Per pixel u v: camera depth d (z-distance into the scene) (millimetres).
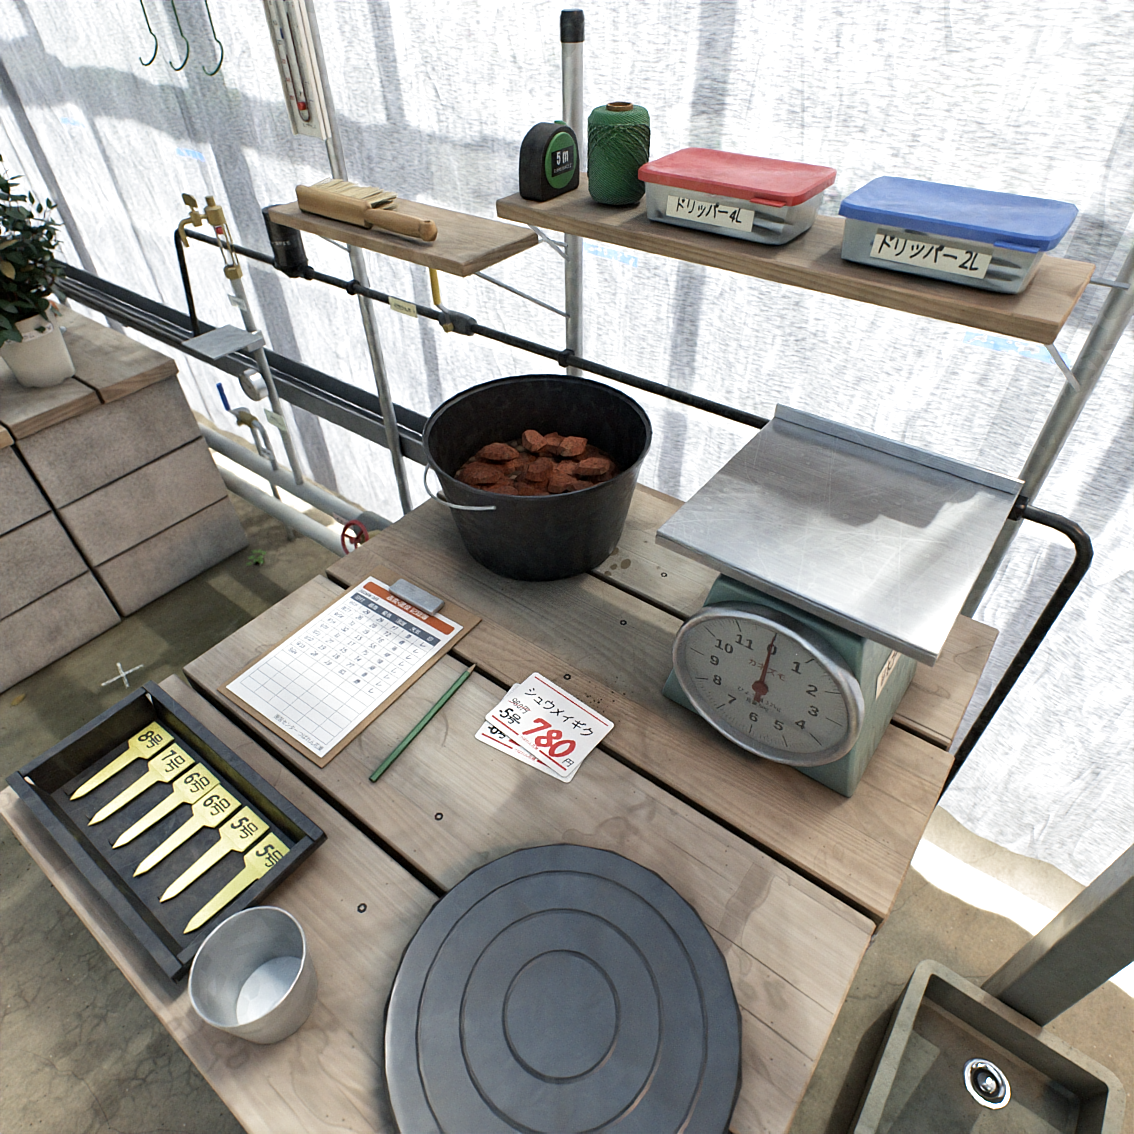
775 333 1041
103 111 1839
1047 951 1017
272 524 2243
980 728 972
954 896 1365
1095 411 871
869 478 626
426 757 689
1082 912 958
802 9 809
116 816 648
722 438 1197
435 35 1114
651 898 563
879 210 583
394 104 1239
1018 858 1417
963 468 618
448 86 1147
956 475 626
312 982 520
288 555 2131
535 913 556
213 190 1715
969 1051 1147
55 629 1804
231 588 2031
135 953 563
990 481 611
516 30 1039
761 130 905
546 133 751
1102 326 663
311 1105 489
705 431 1221
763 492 614
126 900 559
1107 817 1178
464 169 1218
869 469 636
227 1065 507
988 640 784
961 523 579
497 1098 470
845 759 620
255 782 633
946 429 978
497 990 517
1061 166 758
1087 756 1118
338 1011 531
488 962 531
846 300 962
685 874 601
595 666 768
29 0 1780
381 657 778
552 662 773
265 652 788
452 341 1483
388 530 944
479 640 799
